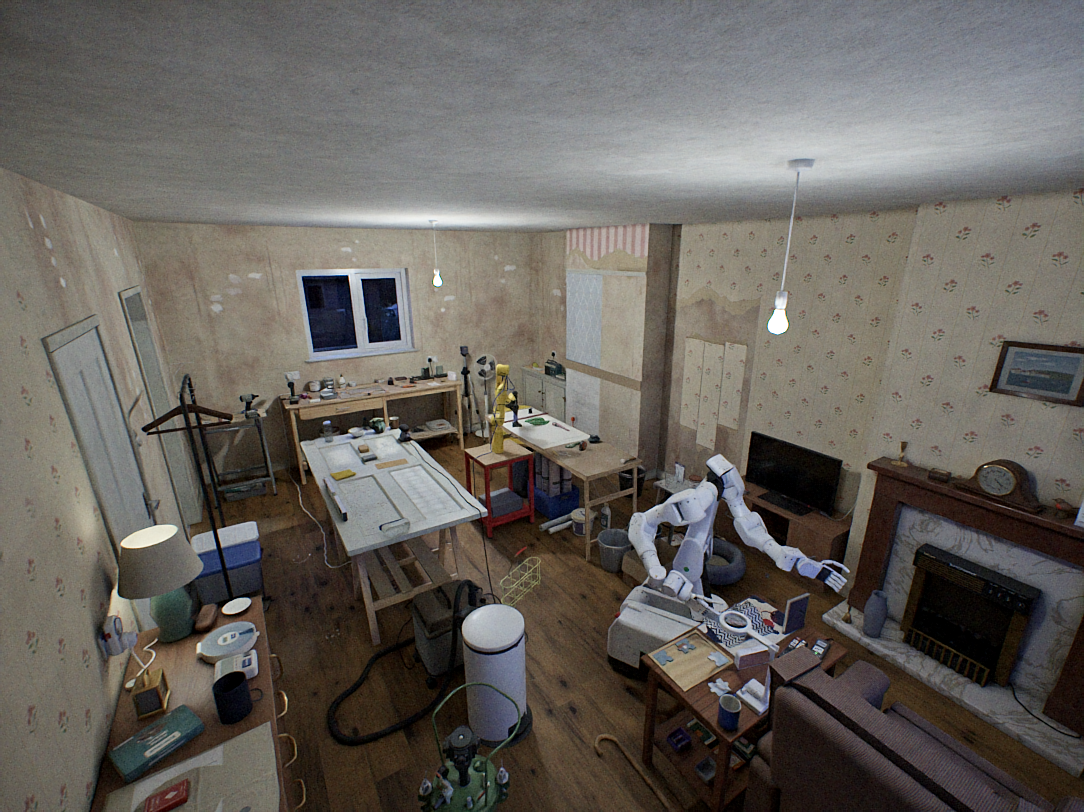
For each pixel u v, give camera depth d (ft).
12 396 4.852
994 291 8.443
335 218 12.981
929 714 8.724
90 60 2.584
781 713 5.013
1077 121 3.738
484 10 1.963
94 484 6.448
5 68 2.755
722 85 2.806
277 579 12.309
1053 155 4.967
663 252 15.428
